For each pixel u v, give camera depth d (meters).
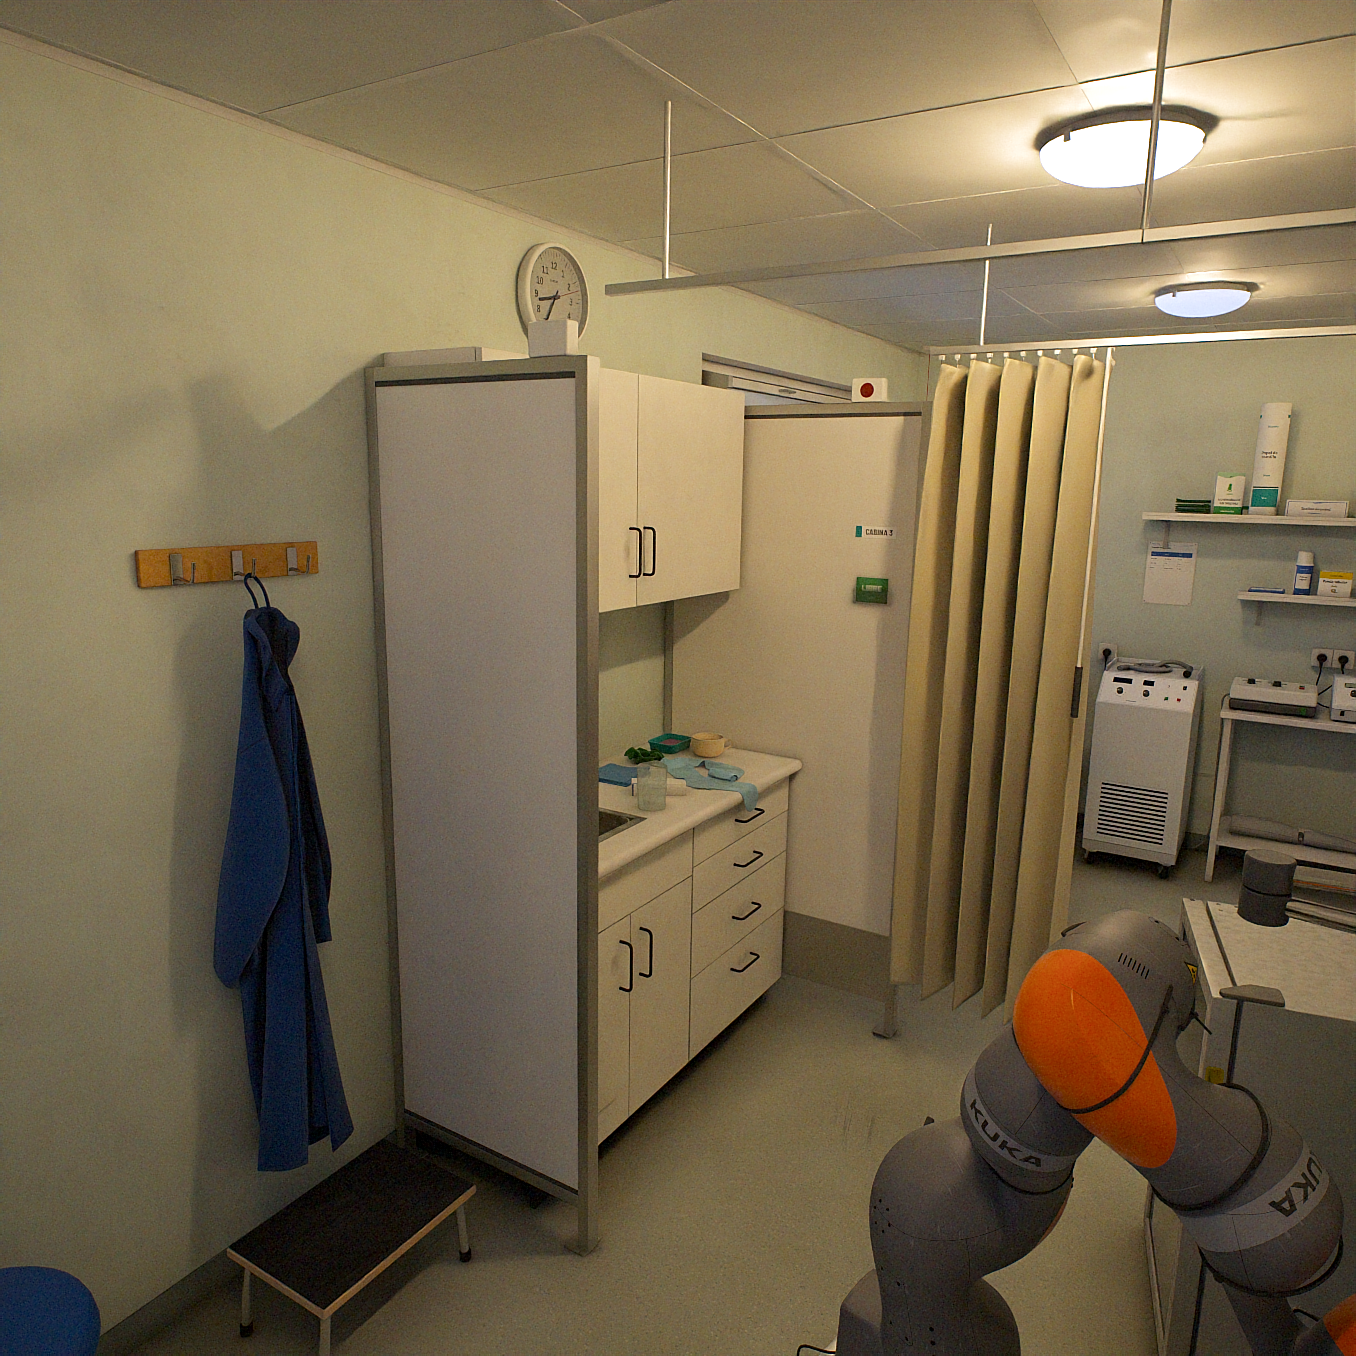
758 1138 2.739
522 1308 2.165
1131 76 1.692
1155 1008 0.914
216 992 2.119
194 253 1.892
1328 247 2.863
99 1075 1.921
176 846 2.002
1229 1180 0.878
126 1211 2.002
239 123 1.938
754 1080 3.003
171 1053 2.046
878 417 2.960
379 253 2.257
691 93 1.802
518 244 2.634
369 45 1.627
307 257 2.100
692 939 2.846
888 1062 3.109
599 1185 2.546
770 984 3.356
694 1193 2.523
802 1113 2.850
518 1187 2.533
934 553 2.864
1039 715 2.708
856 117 1.909
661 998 2.733
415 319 2.367
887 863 3.170
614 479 2.608
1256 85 1.724
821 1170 2.616
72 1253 1.916
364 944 2.459
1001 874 2.863
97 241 1.742
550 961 2.242
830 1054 3.146
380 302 2.275
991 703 2.849
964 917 2.921
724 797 2.864
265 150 1.991
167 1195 2.076
